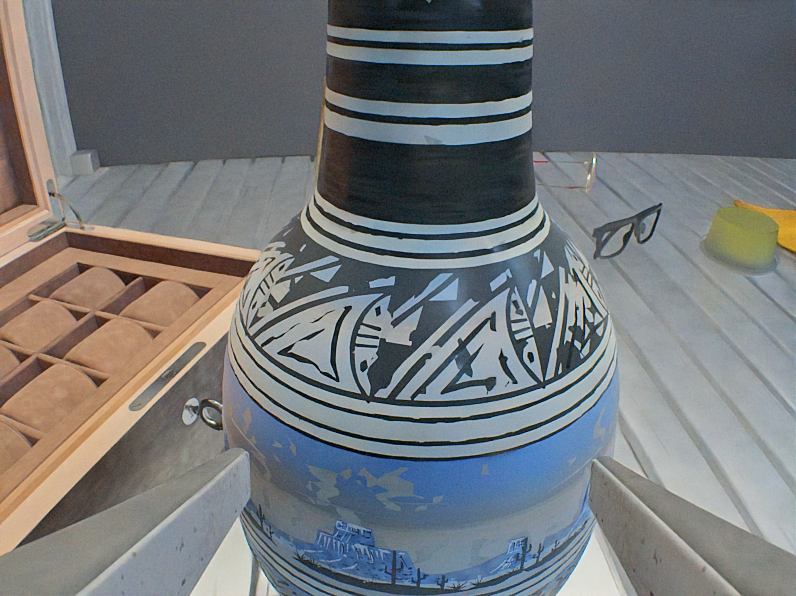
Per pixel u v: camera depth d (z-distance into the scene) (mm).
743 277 625
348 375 176
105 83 910
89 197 848
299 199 822
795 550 312
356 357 176
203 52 903
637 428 417
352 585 200
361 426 176
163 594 87
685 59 964
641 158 1022
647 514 98
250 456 206
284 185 874
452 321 174
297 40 909
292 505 196
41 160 511
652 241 705
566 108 999
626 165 980
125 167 975
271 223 747
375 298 178
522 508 186
